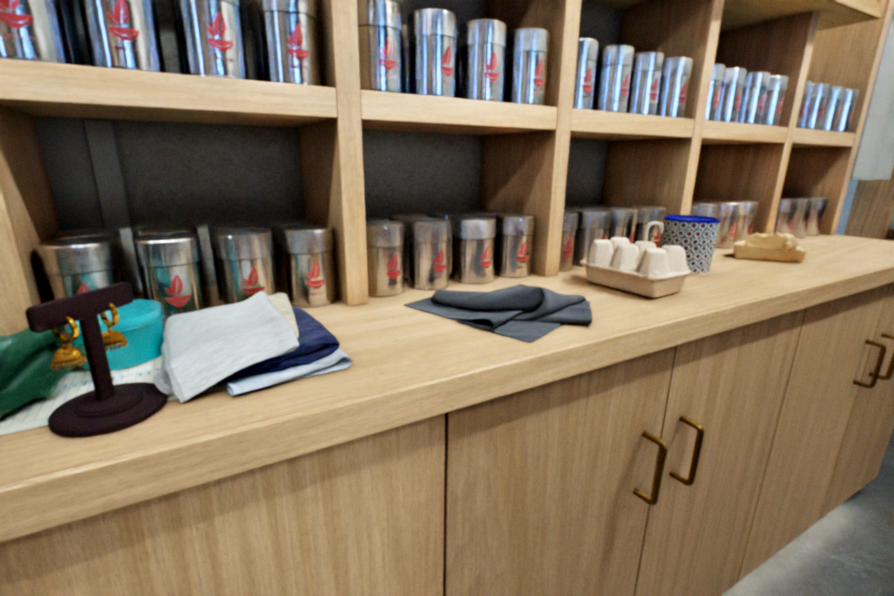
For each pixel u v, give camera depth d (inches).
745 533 36.14
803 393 34.67
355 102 21.95
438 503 18.65
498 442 19.48
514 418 19.59
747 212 42.92
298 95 20.68
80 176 23.82
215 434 12.91
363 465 16.33
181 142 25.77
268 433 13.58
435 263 27.22
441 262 27.41
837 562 42.92
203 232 27.47
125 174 24.89
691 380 26.05
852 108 46.46
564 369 19.43
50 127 22.76
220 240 21.51
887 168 64.17
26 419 13.52
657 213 36.08
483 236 28.18
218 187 27.25
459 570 20.35
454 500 19.06
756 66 42.72
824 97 43.04
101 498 11.78
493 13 32.03
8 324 17.67
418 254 27.12
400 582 18.73
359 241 23.85
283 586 15.97
